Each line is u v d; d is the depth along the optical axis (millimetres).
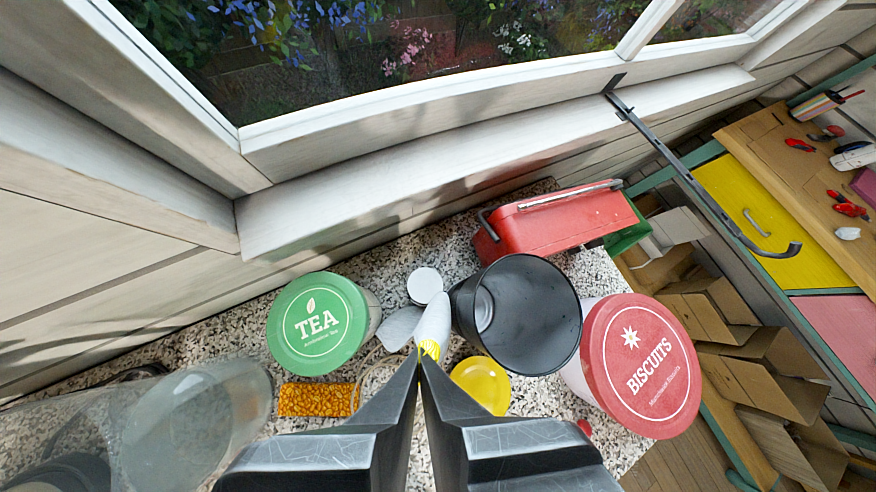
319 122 165
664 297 1115
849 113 669
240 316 306
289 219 184
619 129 299
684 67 338
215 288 237
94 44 73
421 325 160
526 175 391
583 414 303
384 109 177
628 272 1215
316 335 193
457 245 382
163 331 274
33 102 74
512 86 212
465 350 323
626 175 1358
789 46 380
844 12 336
